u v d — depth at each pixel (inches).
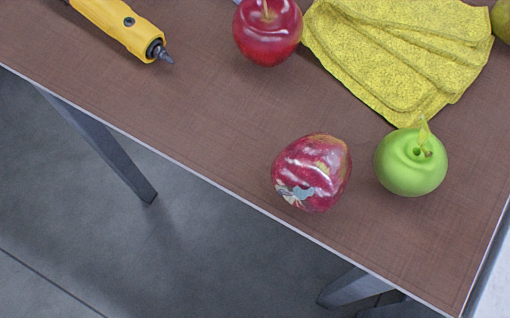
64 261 51.97
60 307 50.35
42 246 52.57
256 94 20.88
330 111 20.53
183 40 21.87
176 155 19.97
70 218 53.57
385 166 17.48
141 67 21.43
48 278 51.39
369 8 20.70
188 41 21.85
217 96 20.88
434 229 18.73
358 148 19.93
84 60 21.59
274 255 51.76
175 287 50.81
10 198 54.49
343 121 20.36
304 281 50.78
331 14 21.07
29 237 52.93
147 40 19.99
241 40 19.31
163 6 22.52
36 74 21.39
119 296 50.62
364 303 49.94
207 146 20.08
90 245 52.50
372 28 20.79
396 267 18.26
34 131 57.26
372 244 18.57
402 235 18.67
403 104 20.03
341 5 20.05
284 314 49.70
